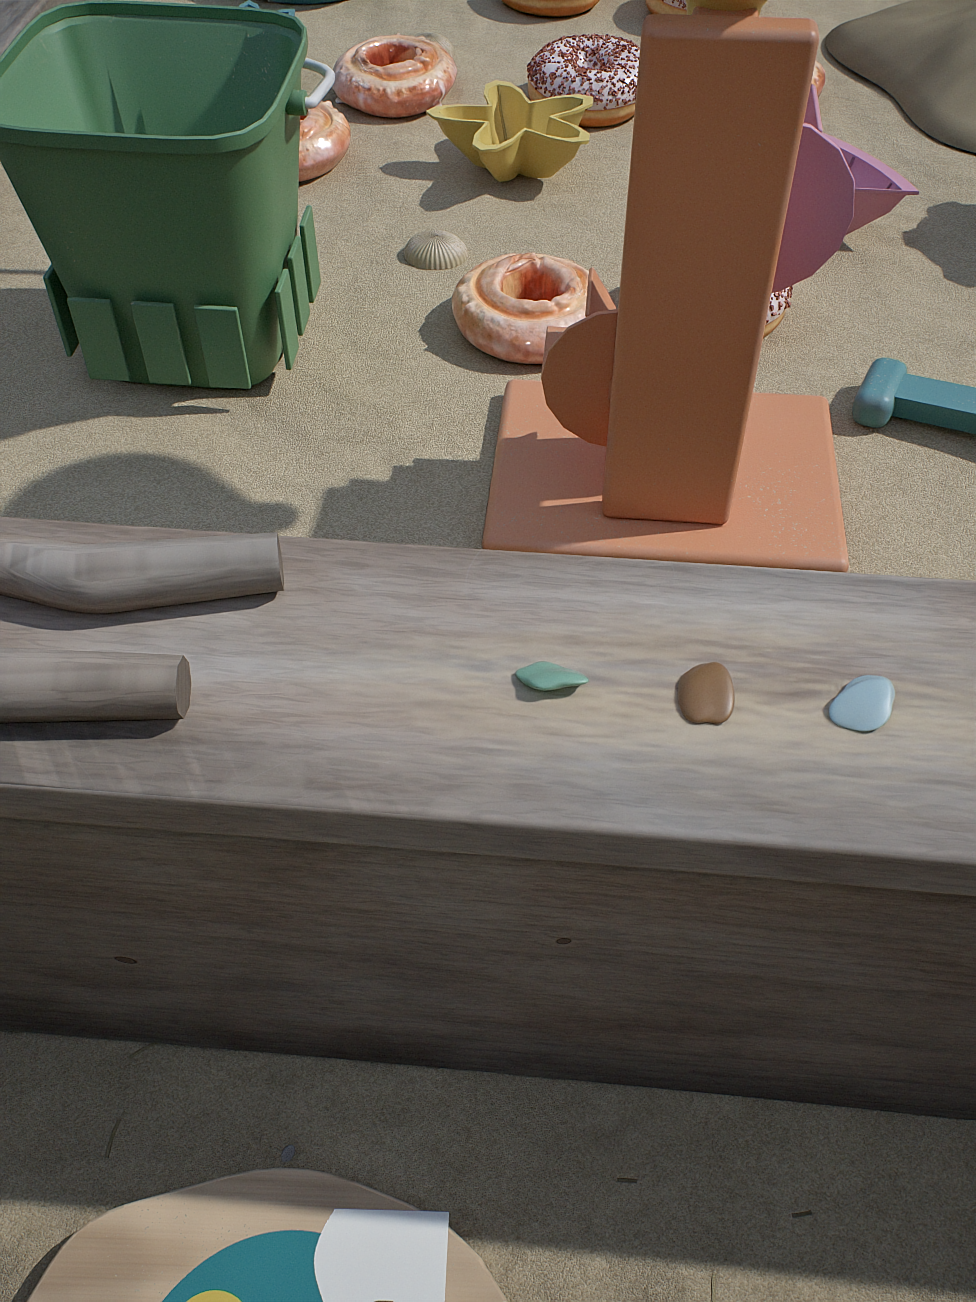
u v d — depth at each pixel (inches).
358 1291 20.99
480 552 19.62
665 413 21.63
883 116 35.40
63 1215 22.35
